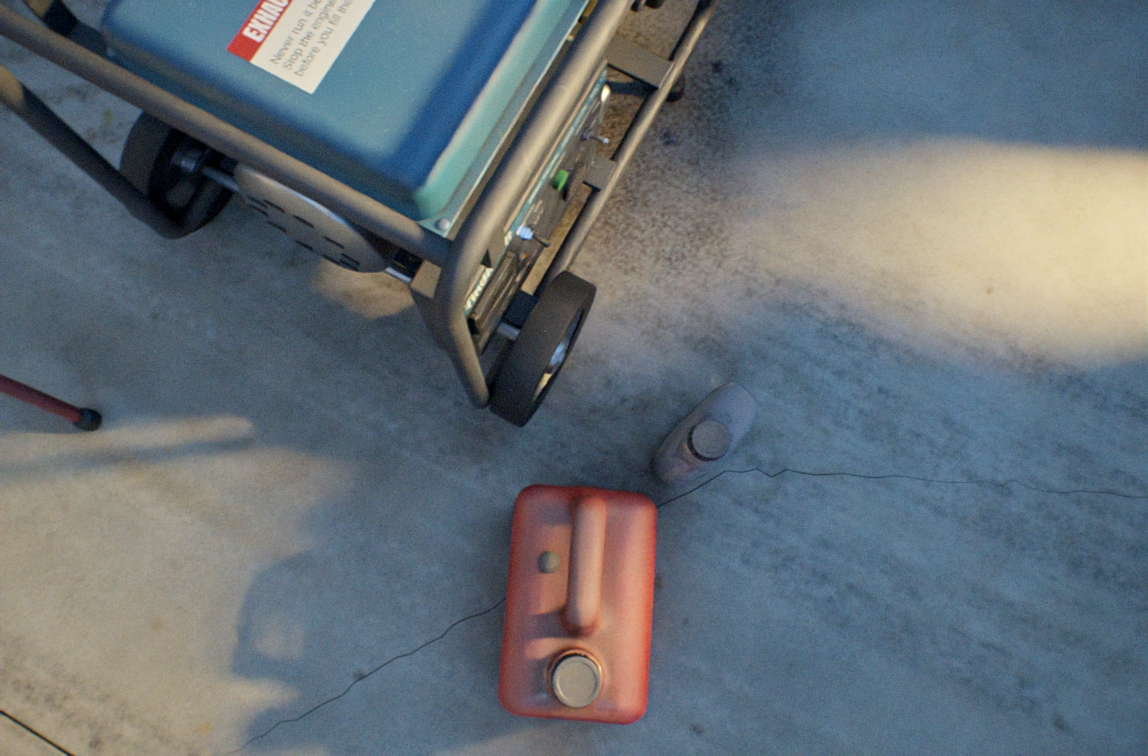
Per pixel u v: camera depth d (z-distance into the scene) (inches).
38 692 37.35
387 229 22.42
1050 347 41.00
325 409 40.15
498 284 30.73
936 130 43.45
